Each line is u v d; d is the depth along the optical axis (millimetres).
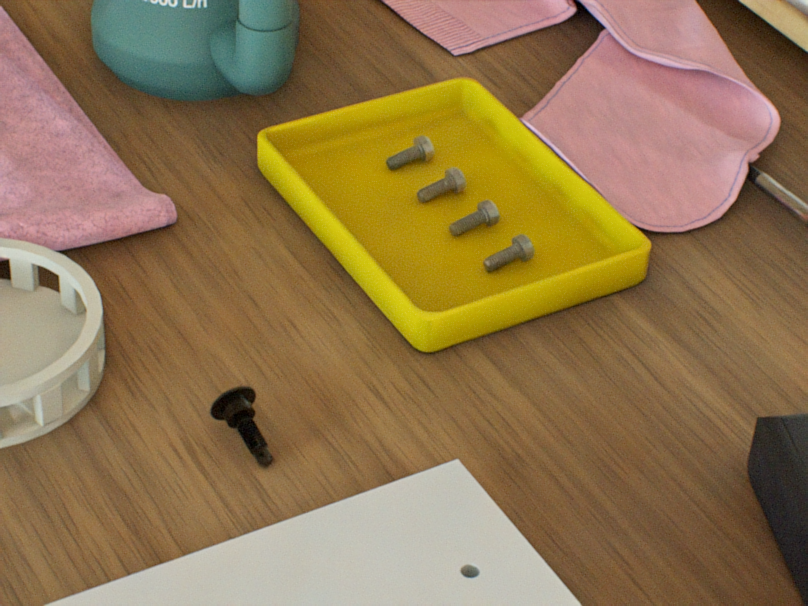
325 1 789
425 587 522
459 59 759
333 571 525
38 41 755
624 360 620
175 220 658
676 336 631
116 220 645
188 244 656
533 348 622
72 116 710
